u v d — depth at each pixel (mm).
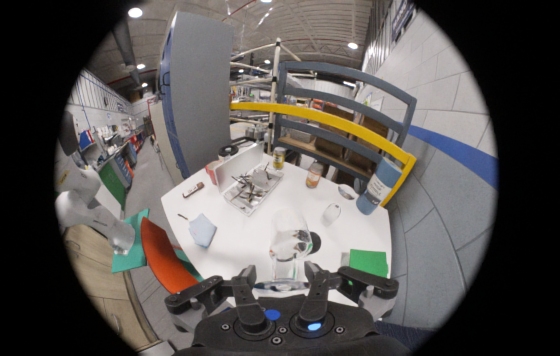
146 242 156
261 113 1104
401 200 353
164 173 1555
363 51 1718
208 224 323
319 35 2070
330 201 491
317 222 402
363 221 397
